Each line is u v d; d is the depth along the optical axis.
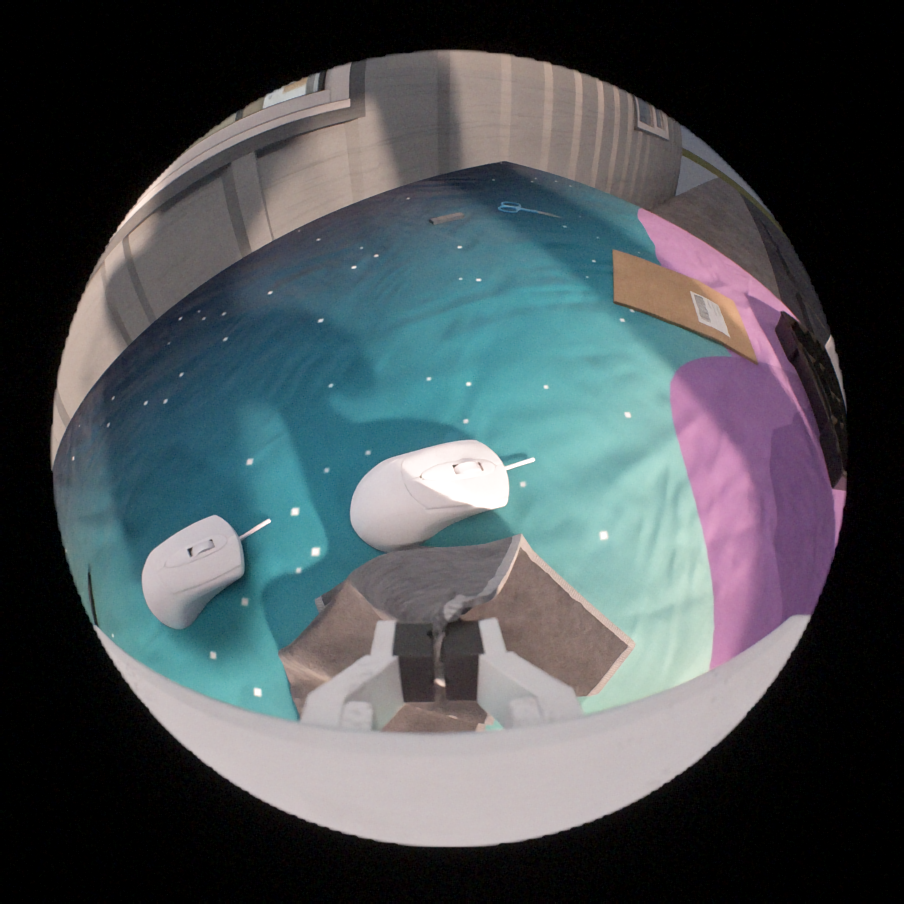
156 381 0.317
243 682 0.176
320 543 0.231
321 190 0.660
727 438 0.277
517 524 0.240
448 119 0.709
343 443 0.273
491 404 0.292
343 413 0.288
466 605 0.093
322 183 0.647
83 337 0.362
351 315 0.354
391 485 0.216
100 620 0.167
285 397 0.297
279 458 0.265
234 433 0.278
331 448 0.270
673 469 0.261
